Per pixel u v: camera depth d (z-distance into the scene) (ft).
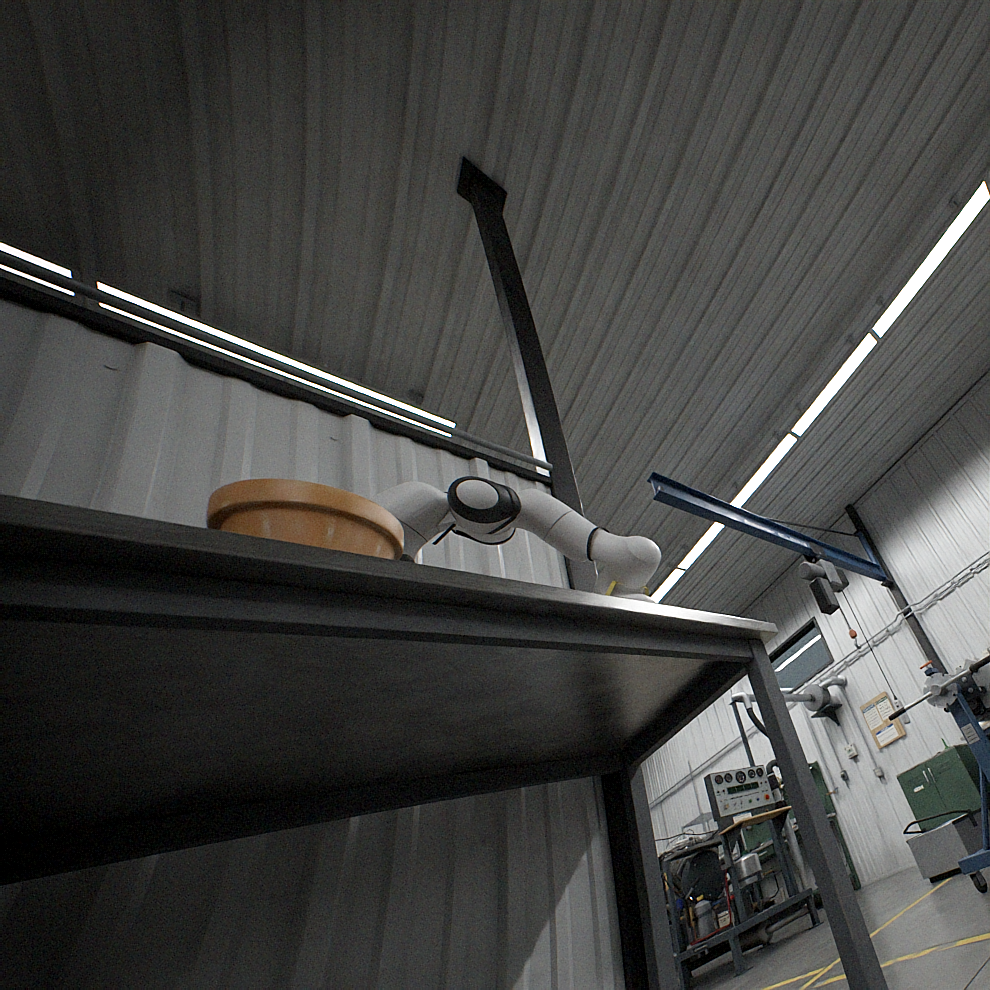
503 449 5.807
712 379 14.130
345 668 2.286
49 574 1.575
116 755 2.312
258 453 4.269
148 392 4.042
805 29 9.802
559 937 3.603
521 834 3.741
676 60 9.466
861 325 14.497
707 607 24.160
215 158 9.031
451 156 9.478
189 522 3.736
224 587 1.750
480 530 3.675
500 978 3.304
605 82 9.366
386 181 9.513
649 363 13.145
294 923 2.952
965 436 18.203
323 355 11.106
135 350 4.233
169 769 2.490
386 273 10.318
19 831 2.531
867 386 16.382
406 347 11.344
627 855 4.156
